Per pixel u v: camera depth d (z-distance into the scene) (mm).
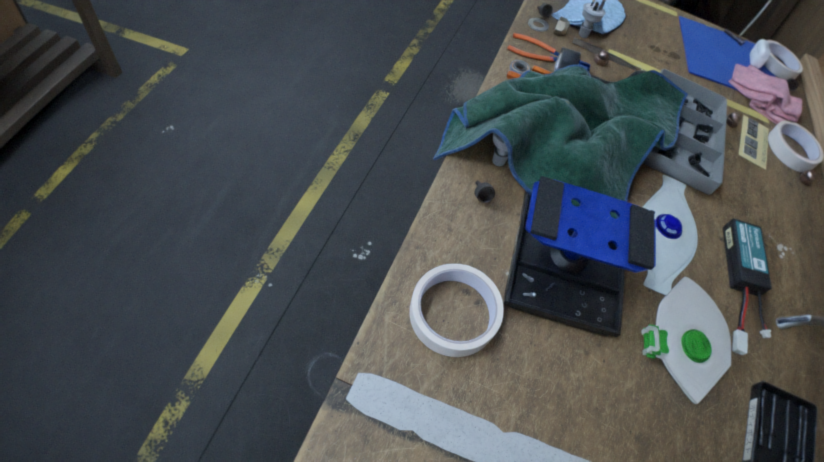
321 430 409
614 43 780
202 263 1292
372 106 1688
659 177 621
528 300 493
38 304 1163
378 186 1501
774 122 726
